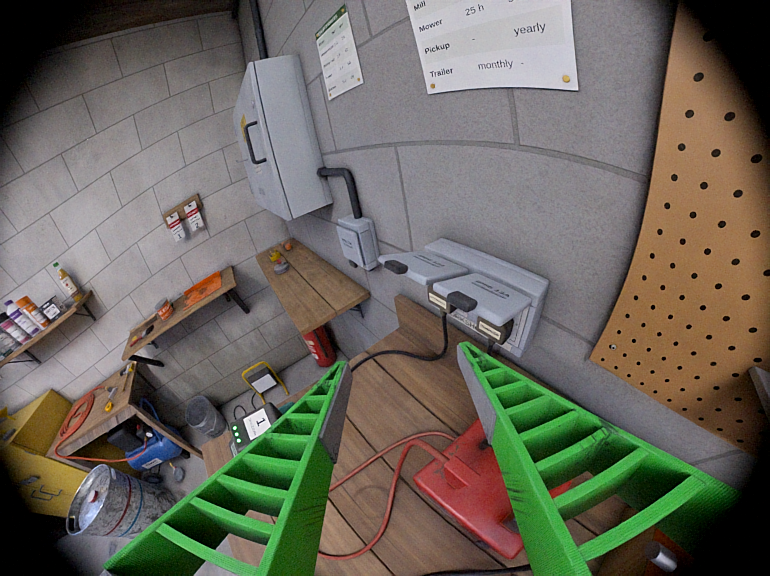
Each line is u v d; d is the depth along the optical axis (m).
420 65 0.237
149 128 0.606
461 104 0.239
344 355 1.786
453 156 0.302
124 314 0.837
